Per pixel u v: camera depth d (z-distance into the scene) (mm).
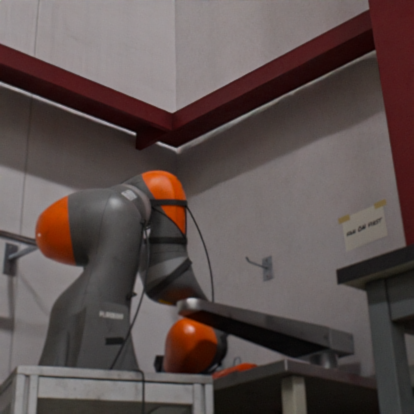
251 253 3041
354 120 2930
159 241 2476
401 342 1554
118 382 1803
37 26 3259
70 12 3400
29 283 2817
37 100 3125
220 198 3237
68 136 3157
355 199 2817
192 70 3602
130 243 2093
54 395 1747
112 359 1904
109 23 3521
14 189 2916
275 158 3117
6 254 2797
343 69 3041
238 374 2039
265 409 2263
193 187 3357
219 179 3275
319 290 2791
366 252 2719
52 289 2866
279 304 2881
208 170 3332
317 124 3036
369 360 2583
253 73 3036
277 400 2184
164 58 3661
